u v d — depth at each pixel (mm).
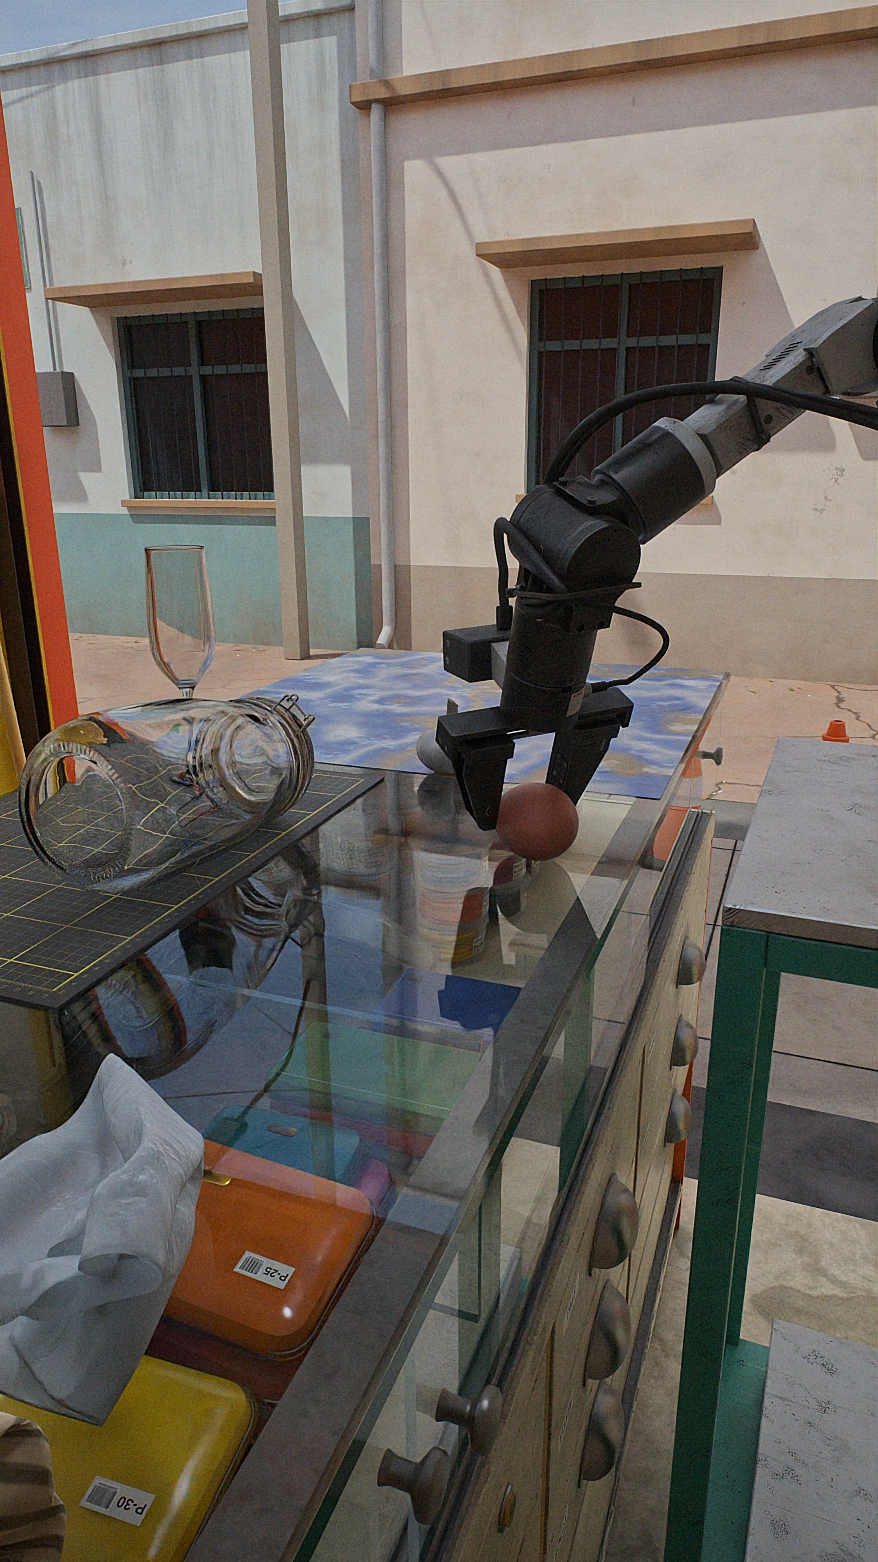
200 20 5905
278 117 5625
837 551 5578
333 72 5773
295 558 6335
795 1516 983
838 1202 1748
